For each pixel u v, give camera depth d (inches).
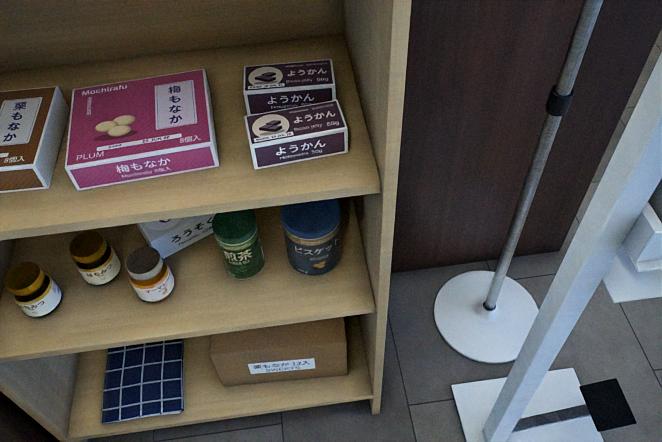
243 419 55.31
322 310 40.59
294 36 38.70
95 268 40.72
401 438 53.63
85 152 30.50
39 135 31.44
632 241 28.02
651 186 25.45
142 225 42.80
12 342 40.06
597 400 49.97
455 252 62.97
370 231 38.25
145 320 40.68
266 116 31.63
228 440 54.16
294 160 31.76
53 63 37.97
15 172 30.32
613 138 75.83
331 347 48.10
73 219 30.09
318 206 39.73
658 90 22.14
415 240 60.32
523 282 63.20
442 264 64.47
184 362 54.08
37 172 30.49
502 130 49.58
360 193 31.09
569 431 52.86
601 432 53.23
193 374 53.32
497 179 54.46
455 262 64.49
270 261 43.28
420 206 56.10
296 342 47.93
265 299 41.32
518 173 54.18
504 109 47.74
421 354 58.59
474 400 54.95
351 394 51.56
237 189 30.88
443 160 51.52
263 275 42.56
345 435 54.00
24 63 37.70
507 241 50.54
